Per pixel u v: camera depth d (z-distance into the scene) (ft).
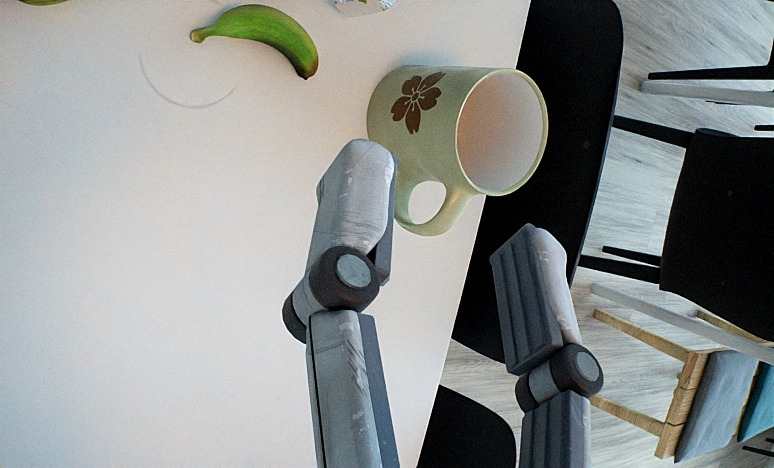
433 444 2.446
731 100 5.422
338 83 1.628
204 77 1.426
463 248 2.035
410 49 1.724
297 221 1.667
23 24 1.178
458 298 2.083
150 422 1.570
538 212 2.154
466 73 1.447
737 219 3.879
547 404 0.396
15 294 1.304
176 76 1.389
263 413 1.763
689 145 4.463
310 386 0.329
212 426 1.679
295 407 1.822
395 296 1.926
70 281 1.369
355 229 0.365
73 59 1.253
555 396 0.392
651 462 8.849
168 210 1.461
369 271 0.343
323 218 0.386
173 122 1.414
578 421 0.371
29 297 1.323
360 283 0.333
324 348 0.318
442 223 1.526
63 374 1.409
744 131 7.883
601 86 1.958
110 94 1.317
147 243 1.452
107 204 1.375
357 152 0.410
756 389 6.577
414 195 1.866
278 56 1.515
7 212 1.254
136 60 1.329
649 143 6.620
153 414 1.569
